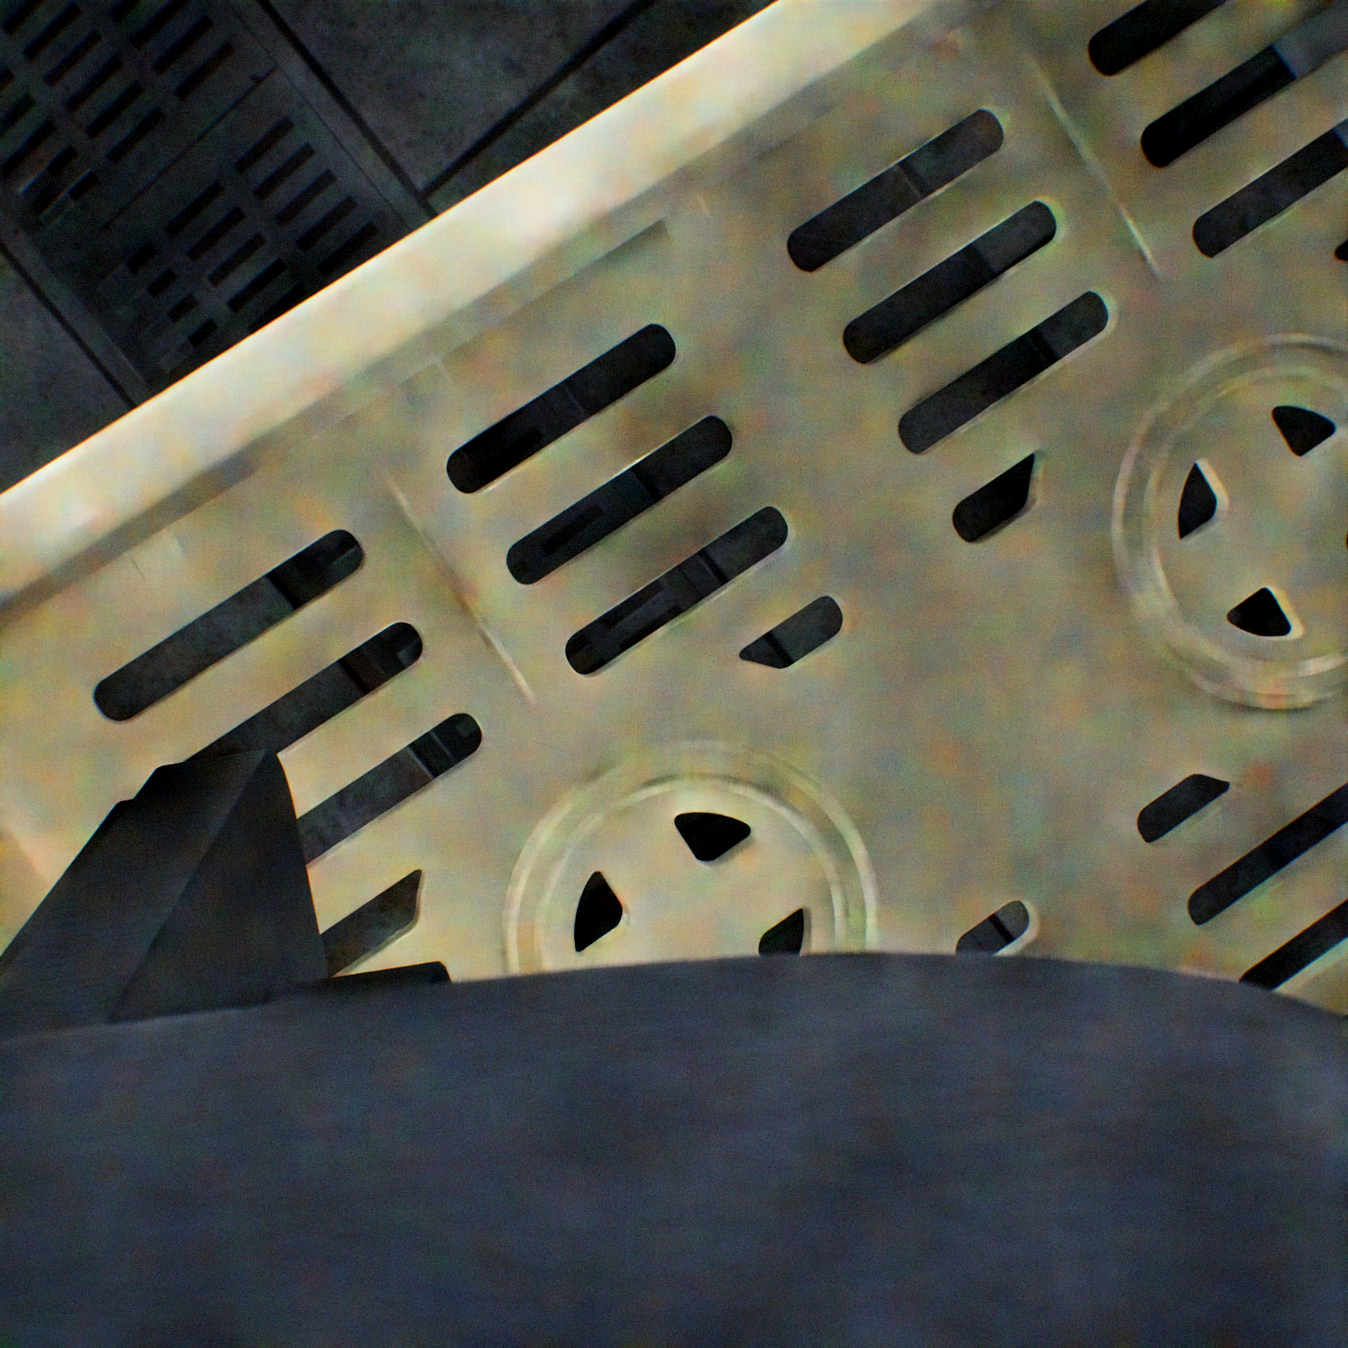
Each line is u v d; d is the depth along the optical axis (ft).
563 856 0.596
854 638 0.607
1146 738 0.626
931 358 0.605
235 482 0.396
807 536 0.603
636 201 0.326
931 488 0.608
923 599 0.610
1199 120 3.906
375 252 4.349
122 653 0.571
